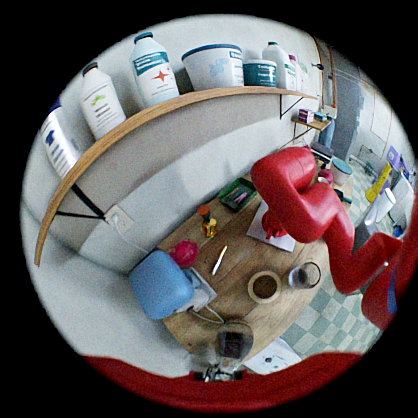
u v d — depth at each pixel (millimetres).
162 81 123
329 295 814
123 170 280
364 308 53
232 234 493
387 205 674
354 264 140
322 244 390
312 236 181
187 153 404
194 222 555
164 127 292
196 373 50
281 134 734
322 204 179
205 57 108
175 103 118
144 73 88
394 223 697
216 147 471
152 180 371
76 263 203
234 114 415
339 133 1172
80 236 237
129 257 453
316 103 854
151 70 90
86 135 136
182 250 393
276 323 275
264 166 209
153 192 398
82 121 101
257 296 325
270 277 364
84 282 193
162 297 165
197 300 254
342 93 553
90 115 76
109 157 227
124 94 143
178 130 328
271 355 356
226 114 395
